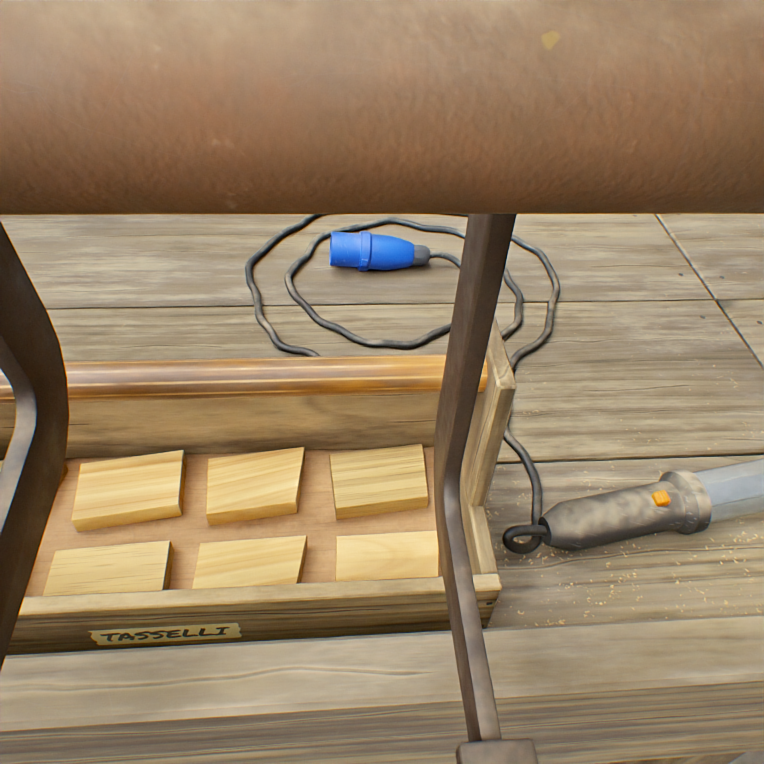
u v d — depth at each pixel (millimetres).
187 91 108
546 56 112
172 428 571
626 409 678
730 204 136
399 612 445
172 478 559
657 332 771
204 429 575
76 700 311
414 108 112
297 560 509
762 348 758
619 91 114
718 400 694
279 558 509
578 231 926
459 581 263
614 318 786
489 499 589
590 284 835
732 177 127
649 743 408
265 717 317
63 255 830
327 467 597
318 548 537
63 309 754
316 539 543
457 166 120
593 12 113
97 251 839
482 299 214
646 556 555
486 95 112
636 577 540
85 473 559
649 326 778
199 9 107
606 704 344
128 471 562
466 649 244
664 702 349
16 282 281
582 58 112
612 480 611
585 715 355
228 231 886
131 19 105
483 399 422
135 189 120
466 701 245
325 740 352
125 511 533
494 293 212
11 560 271
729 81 115
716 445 648
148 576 494
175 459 574
